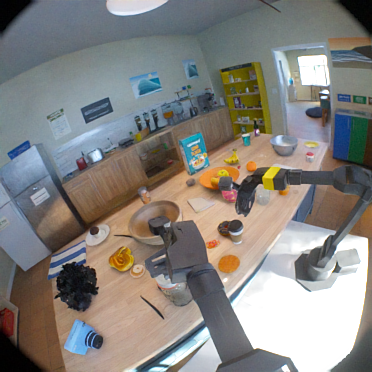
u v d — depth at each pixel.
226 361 0.119
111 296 0.613
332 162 2.379
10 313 1.085
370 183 0.248
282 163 1.167
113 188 2.963
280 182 0.428
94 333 0.413
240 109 3.796
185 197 1.149
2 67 1.206
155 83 3.473
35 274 1.895
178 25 2.765
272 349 0.329
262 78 3.106
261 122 3.619
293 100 7.623
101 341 0.410
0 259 1.759
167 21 2.434
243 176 1.171
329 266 0.430
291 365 0.089
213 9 2.187
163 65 3.445
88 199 2.713
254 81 3.360
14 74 1.611
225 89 3.813
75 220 2.460
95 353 0.372
